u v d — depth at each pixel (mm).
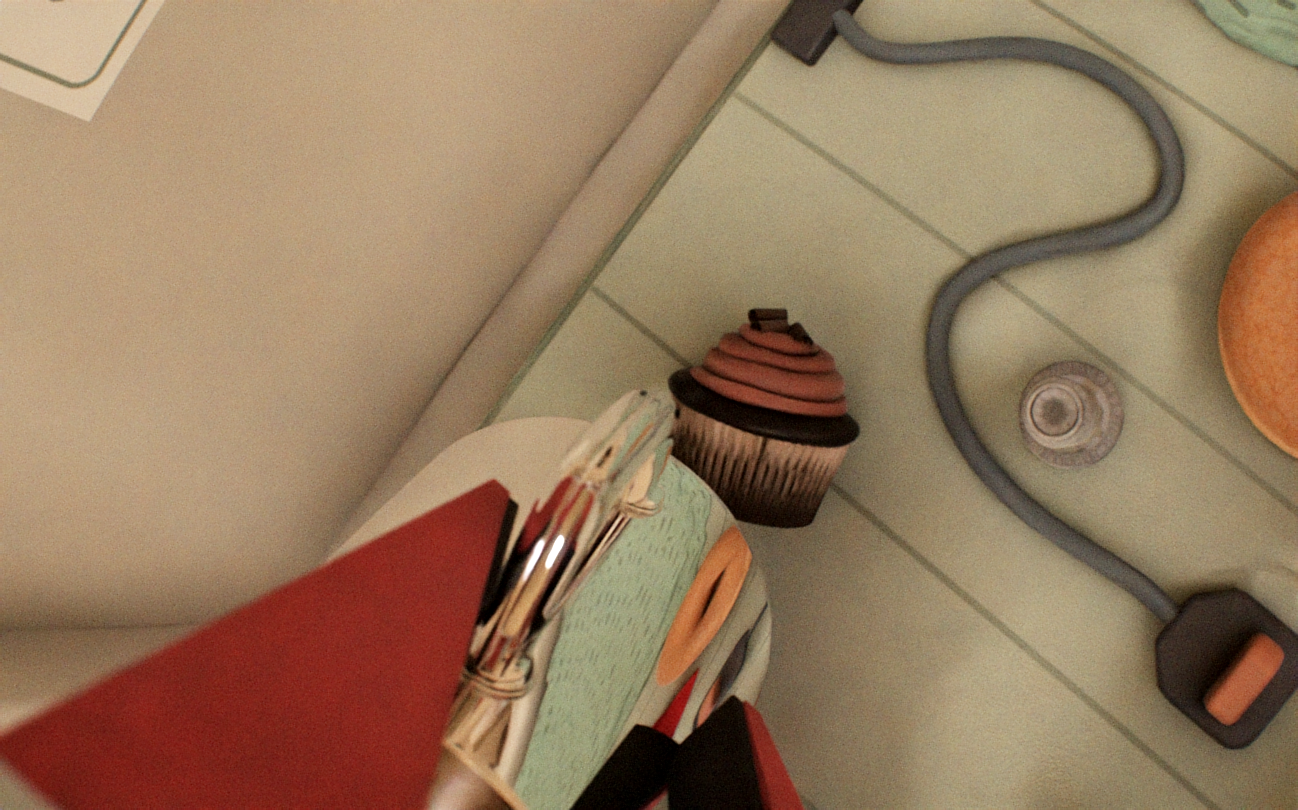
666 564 179
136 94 333
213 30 340
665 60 532
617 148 546
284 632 83
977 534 416
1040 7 422
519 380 490
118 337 390
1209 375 390
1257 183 388
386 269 481
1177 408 393
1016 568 410
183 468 461
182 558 497
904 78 441
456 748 130
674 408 154
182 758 63
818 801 428
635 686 158
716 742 154
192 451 459
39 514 411
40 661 435
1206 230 394
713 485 396
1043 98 420
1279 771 368
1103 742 392
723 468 395
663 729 160
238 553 527
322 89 390
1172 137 394
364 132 420
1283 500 376
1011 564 411
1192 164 397
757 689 204
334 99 398
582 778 141
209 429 458
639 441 137
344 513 575
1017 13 426
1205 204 395
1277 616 374
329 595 94
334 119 404
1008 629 409
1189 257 396
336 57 386
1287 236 347
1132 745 388
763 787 140
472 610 114
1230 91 394
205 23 336
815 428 388
